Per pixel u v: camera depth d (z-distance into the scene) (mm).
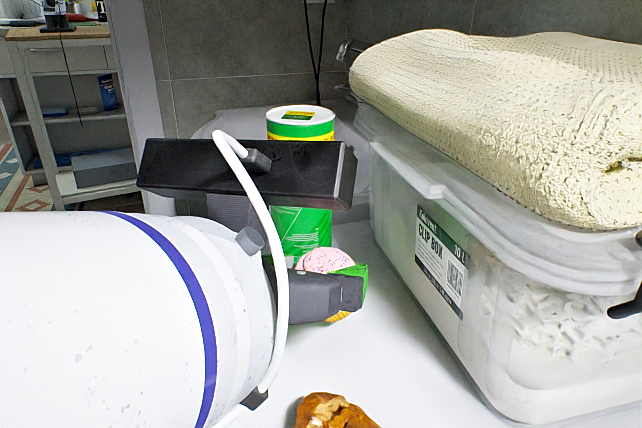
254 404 201
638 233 229
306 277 257
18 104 2754
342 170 217
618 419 338
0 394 86
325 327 425
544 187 244
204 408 146
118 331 115
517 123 263
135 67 1073
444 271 373
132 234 145
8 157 3205
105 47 2546
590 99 243
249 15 1123
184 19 1077
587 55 428
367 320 434
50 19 2093
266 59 1184
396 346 404
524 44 482
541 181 245
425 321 434
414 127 360
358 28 1152
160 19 1060
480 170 290
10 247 108
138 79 1087
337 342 407
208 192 241
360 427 283
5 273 100
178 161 249
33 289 102
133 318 121
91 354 106
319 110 450
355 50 880
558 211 243
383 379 370
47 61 2480
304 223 450
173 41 1090
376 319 436
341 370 378
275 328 195
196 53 1119
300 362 385
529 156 251
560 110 249
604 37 534
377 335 416
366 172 913
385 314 442
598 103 239
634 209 237
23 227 119
